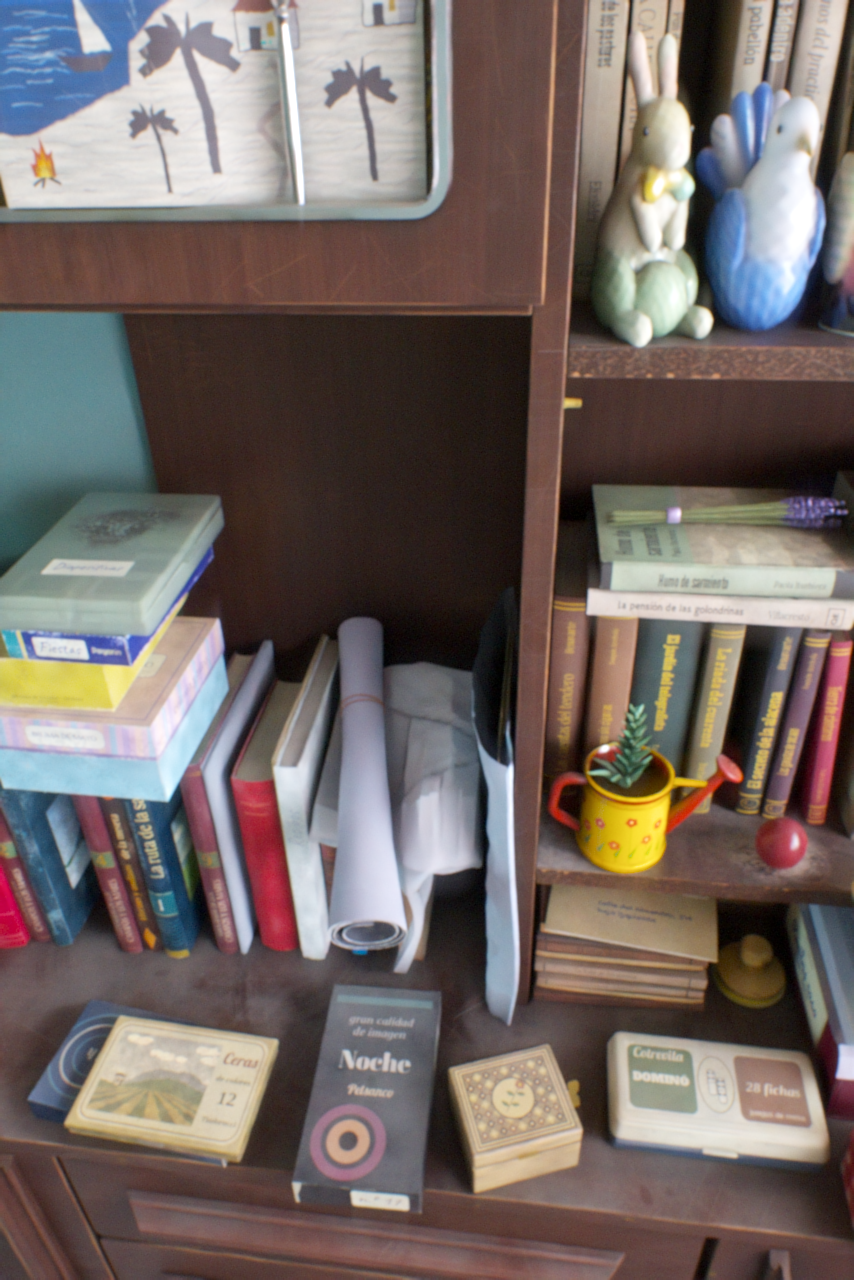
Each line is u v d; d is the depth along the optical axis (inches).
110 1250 37.61
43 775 31.37
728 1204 29.86
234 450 35.53
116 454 37.02
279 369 33.49
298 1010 36.30
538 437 23.10
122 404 35.77
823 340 21.62
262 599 39.26
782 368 21.52
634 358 21.83
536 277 20.32
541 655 26.77
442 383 33.01
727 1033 34.99
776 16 21.30
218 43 18.68
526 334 31.67
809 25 21.23
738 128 21.27
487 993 35.42
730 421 32.45
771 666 30.14
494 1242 32.44
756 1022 35.35
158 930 38.07
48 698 29.90
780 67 21.81
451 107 18.56
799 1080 31.58
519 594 37.50
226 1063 32.55
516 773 29.44
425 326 31.96
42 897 37.48
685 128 19.92
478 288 20.61
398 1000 35.11
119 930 38.05
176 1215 33.85
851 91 21.96
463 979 37.31
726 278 21.58
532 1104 30.52
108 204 20.31
